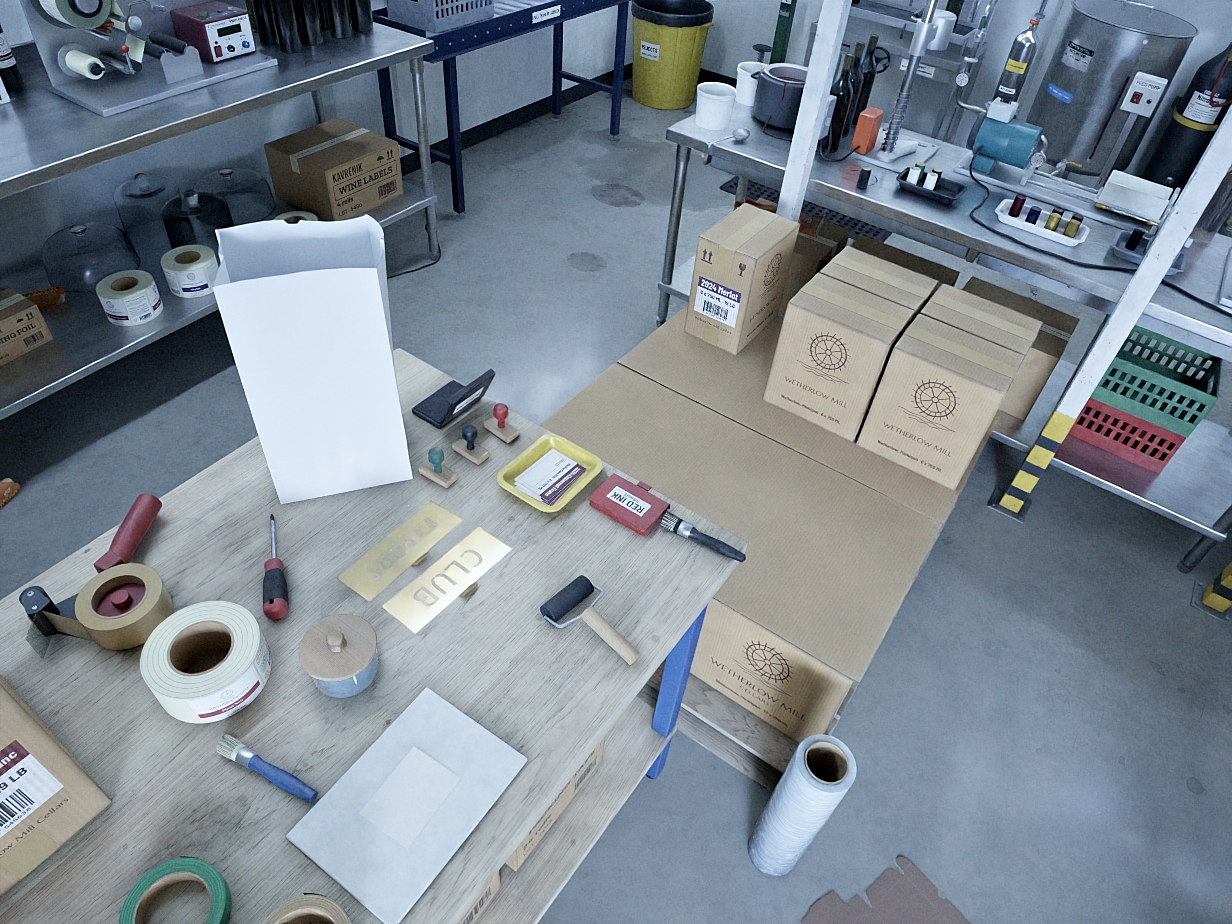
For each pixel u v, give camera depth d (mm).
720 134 2598
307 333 1071
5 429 2511
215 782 936
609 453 1976
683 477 1933
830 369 1981
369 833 901
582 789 1582
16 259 2645
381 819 912
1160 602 2329
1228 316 2010
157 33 2372
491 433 1407
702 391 2177
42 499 2315
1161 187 2313
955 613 2252
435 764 964
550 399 2801
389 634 1101
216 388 2723
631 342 3077
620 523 1277
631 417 2078
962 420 1841
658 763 1765
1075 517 2562
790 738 1815
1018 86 3427
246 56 2521
